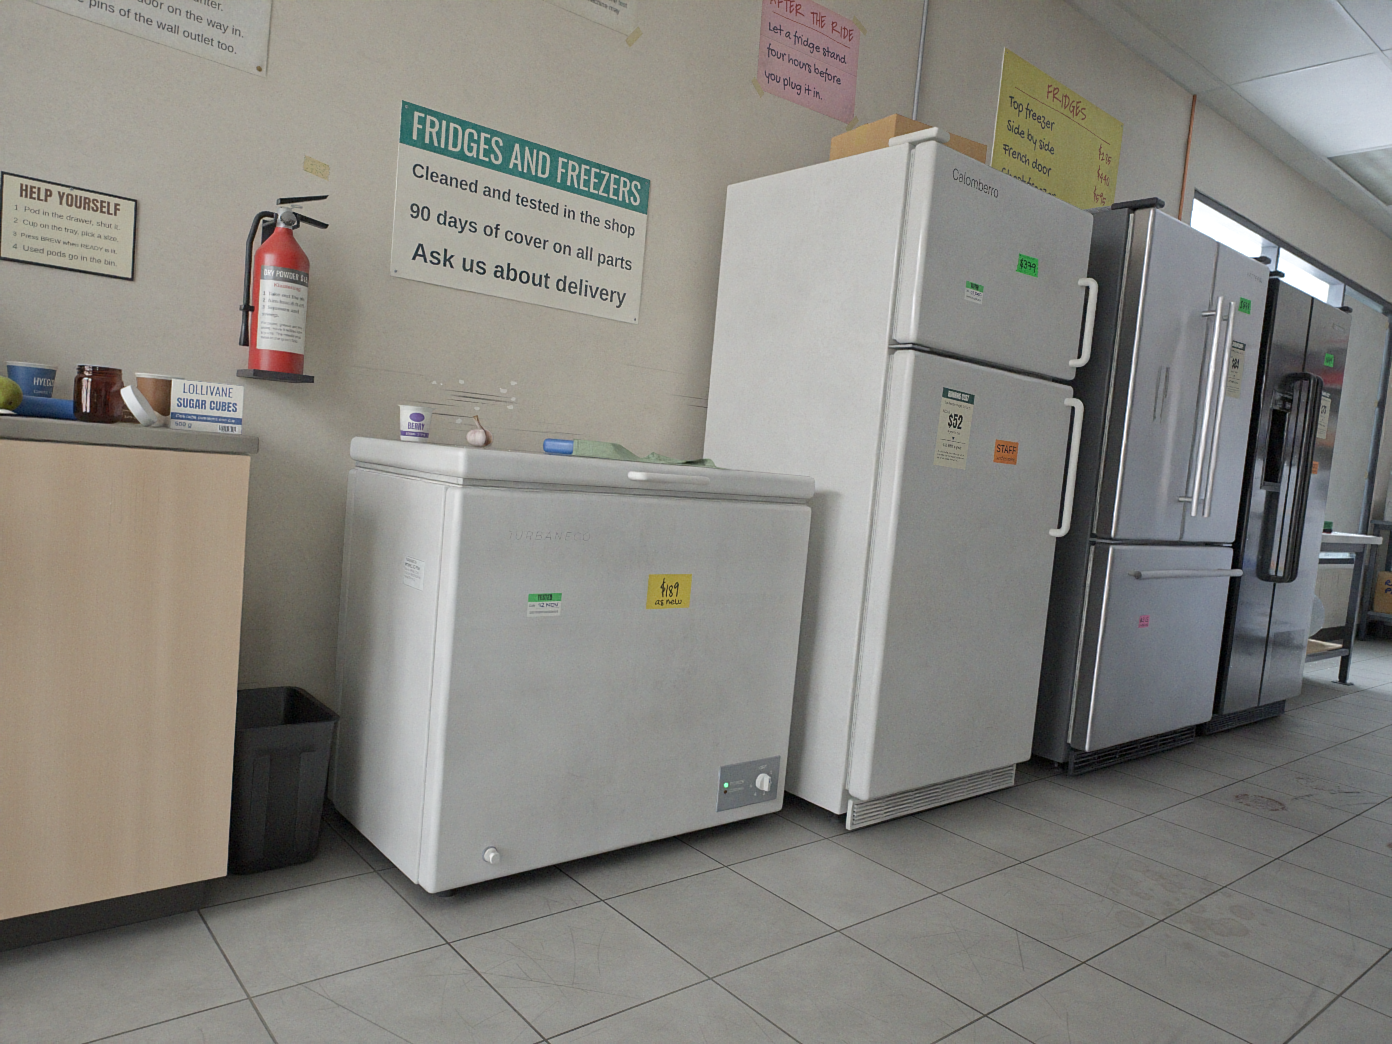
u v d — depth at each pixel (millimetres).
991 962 1802
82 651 1515
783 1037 1507
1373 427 7133
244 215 2030
